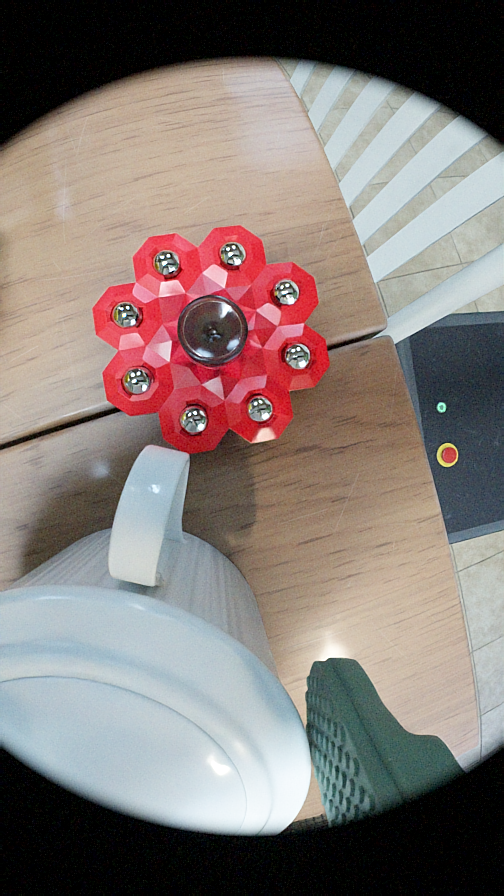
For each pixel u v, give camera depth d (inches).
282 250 5.02
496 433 26.72
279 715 2.52
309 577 5.17
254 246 4.55
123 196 4.77
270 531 5.10
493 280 8.51
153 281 4.43
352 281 5.14
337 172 35.79
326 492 5.17
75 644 2.26
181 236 4.87
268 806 2.36
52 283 4.70
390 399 5.24
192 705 2.26
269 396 4.60
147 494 2.25
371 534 5.26
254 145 4.94
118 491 4.87
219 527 5.02
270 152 4.97
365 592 5.27
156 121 4.77
